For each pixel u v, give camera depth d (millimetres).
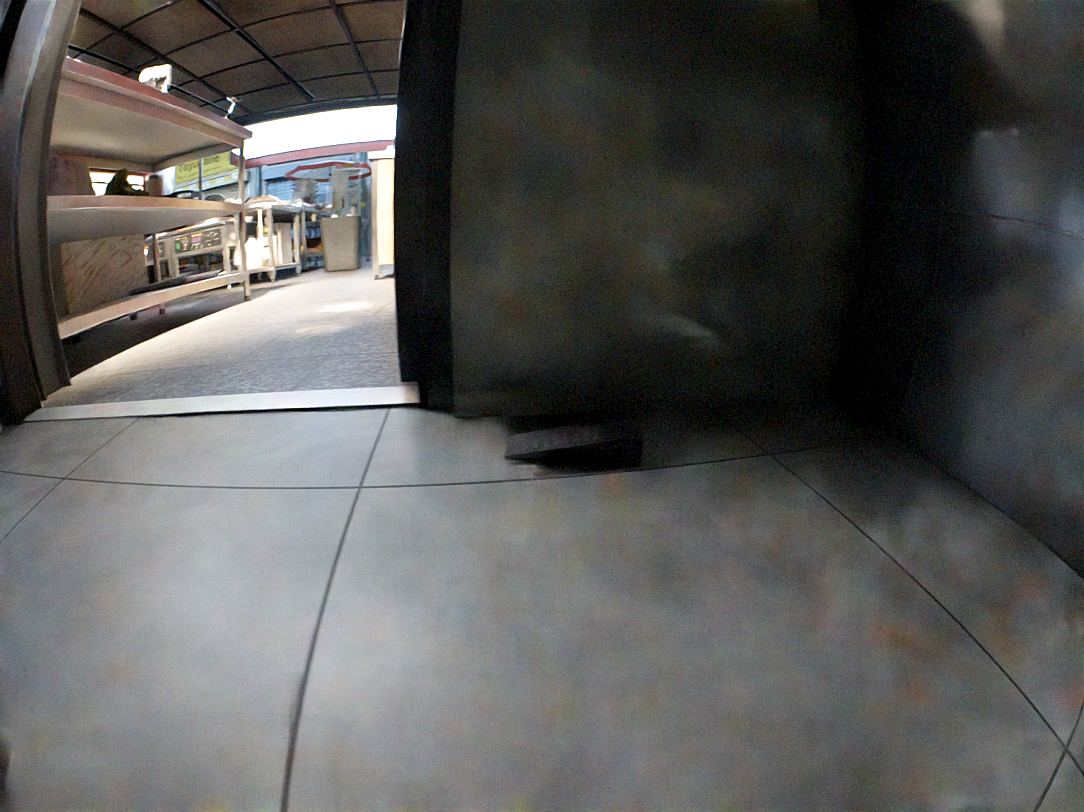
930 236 316
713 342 456
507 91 306
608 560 241
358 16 2469
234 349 700
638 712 144
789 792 93
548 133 331
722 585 217
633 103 328
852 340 478
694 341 451
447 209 370
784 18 289
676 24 291
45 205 310
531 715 144
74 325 515
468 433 399
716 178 375
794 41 305
